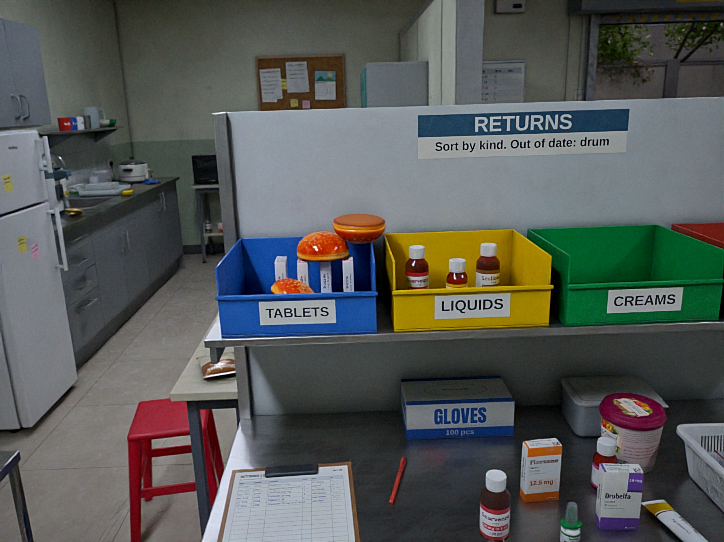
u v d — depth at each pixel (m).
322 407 1.365
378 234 1.155
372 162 1.225
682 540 0.932
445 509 1.034
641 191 1.251
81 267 3.727
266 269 1.262
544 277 1.063
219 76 6.194
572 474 1.119
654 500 1.040
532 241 1.219
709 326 1.057
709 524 0.978
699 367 1.358
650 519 0.994
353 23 6.087
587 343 1.337
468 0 3.078
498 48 6.176
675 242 1.183
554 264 1.100
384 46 6.150
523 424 1.296
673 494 1.054
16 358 2.898
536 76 6.255
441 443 1.234
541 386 1.362
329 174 1.229
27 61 3.713
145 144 6.357
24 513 1.391
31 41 3.770
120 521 2.355
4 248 2.808
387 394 1.360
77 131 4.516
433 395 1.264
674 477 1.101
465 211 1.255
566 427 1.279
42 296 3.141
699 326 1.056
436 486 1.096
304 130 1.205
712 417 1.300
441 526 0.993
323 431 1.293
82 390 3.475
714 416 1.304
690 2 5.755
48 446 2.902
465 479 1.114
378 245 1.270
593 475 1.069
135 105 6.252
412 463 1.168
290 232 1.259
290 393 1.355
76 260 3.661
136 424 2.172
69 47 4.977
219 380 1.829
